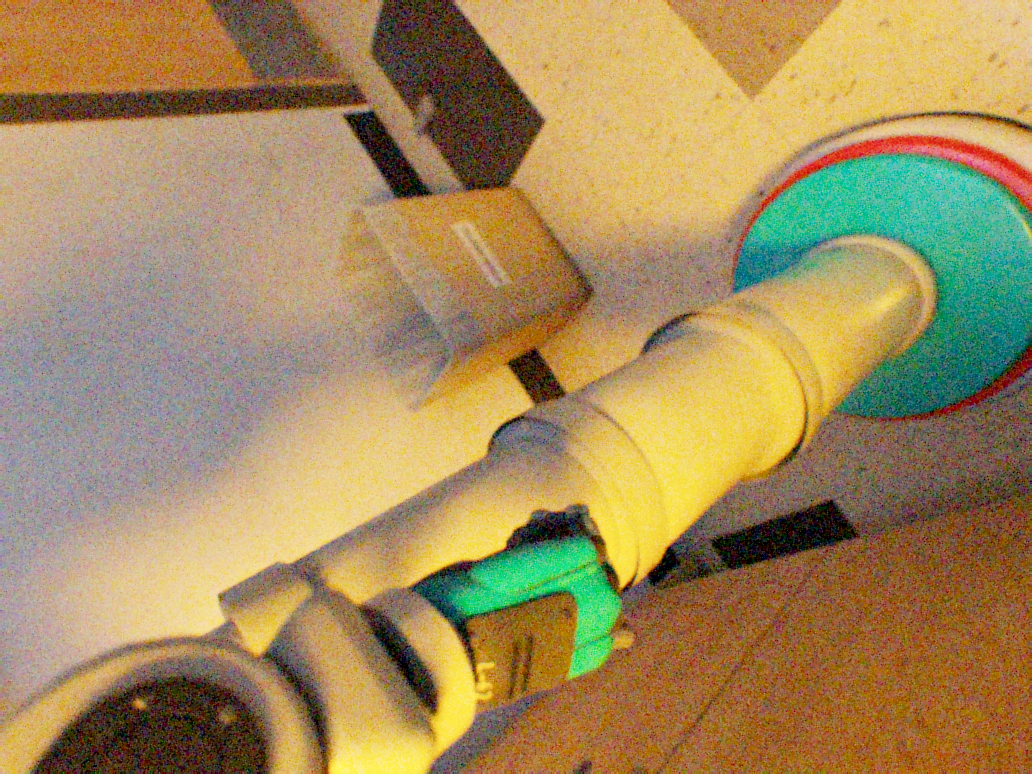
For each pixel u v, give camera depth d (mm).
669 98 946
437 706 135
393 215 1039
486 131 1291
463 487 316
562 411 358
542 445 348
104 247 1092
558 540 175
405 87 1451
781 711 545
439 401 1250
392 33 1415
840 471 950
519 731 898
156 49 1363
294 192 1350
